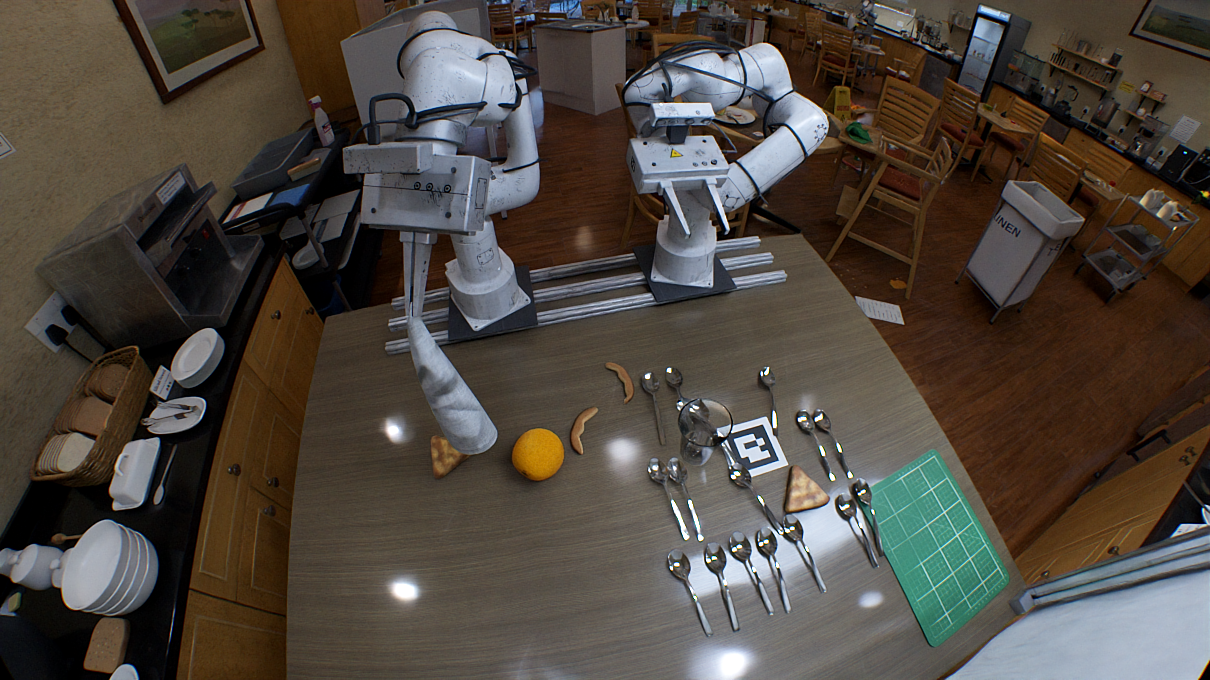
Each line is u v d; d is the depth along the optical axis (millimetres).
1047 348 1863
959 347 1911
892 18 5912
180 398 693
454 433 530
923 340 1956
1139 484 728
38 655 256
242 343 853
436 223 400
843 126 2017
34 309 540
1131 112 2533
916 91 2319
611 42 3475
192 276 946
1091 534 703
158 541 488
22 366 496
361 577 520
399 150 324
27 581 322
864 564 519
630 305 882
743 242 1003
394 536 572
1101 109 2804
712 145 611
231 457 742
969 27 4443
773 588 515
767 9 6202
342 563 531
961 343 1929
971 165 3580
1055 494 1261
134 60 825
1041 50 3464
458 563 551
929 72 5128
